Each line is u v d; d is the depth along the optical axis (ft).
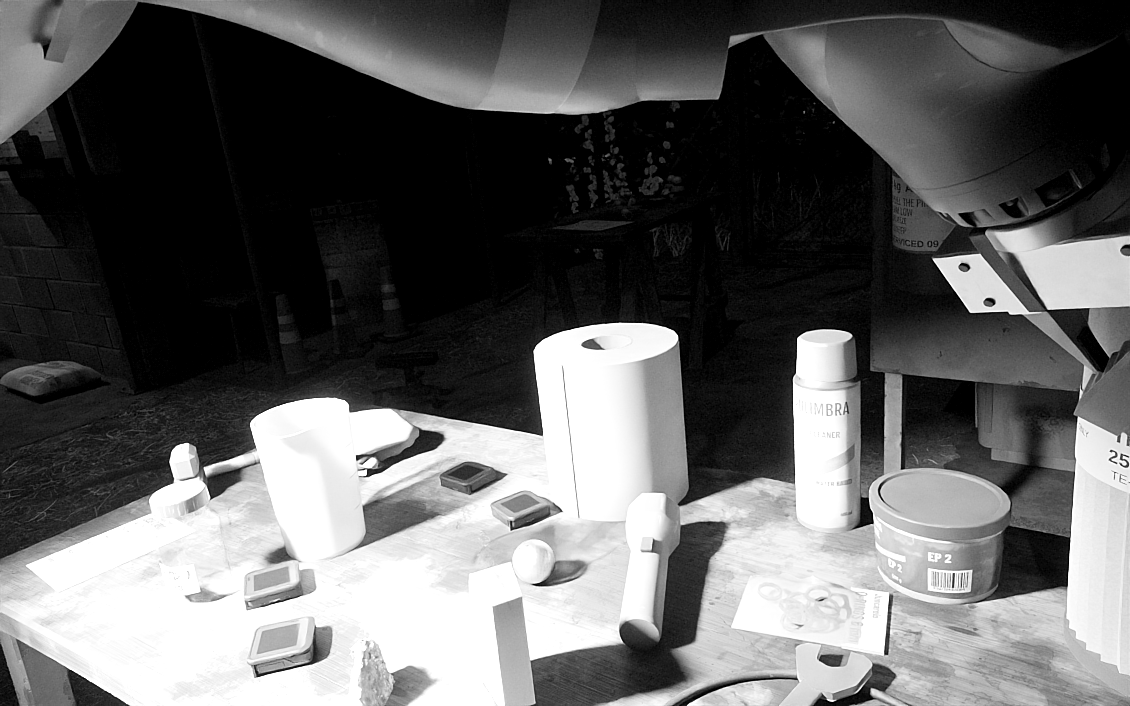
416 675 2.324
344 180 20.616
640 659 2.288
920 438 9.916
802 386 2.719
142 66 15.404
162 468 11.535
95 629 2.741
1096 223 1.338
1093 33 1.062
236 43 17.999
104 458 12.164
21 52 0.946
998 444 9.046
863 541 2.750
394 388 12.935
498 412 12.247
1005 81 1.159
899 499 2.470
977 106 1.202
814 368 2.678
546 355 3.032
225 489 3.708
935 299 5.986
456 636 2.476
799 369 2.736
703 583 2.606
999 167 1.264
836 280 18.048
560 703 2.155
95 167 14.339
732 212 20.142
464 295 20.559
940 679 2.108
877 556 2.548
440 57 0.968
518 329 16.843
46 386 15.346
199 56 25.686
